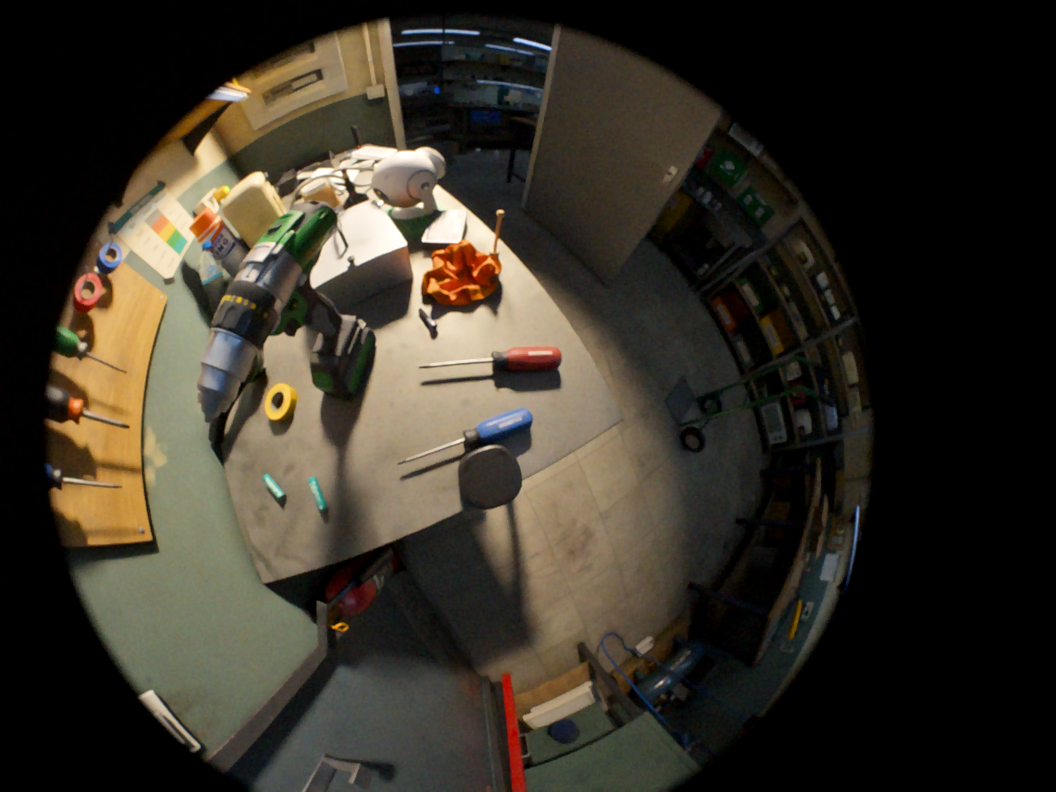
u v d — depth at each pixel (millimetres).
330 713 186
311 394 321
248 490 295
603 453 1152
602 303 1320
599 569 1044
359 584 374
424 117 1039
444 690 564
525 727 713
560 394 320
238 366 120
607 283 1318
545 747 382
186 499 190
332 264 276
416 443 309
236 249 296
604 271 1270
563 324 340
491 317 340
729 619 608
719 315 1249
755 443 1149
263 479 285
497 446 273
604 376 1226
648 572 1023
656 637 909
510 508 1111
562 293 1324
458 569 1060
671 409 1190
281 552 279
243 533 281
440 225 351
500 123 1525
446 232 348
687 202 782
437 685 559
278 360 333
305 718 136
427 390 321
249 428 313
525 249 1395
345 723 186
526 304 346
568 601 1016
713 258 1101
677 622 885
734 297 1094
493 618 1008
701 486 1105
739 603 454
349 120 374
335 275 272
